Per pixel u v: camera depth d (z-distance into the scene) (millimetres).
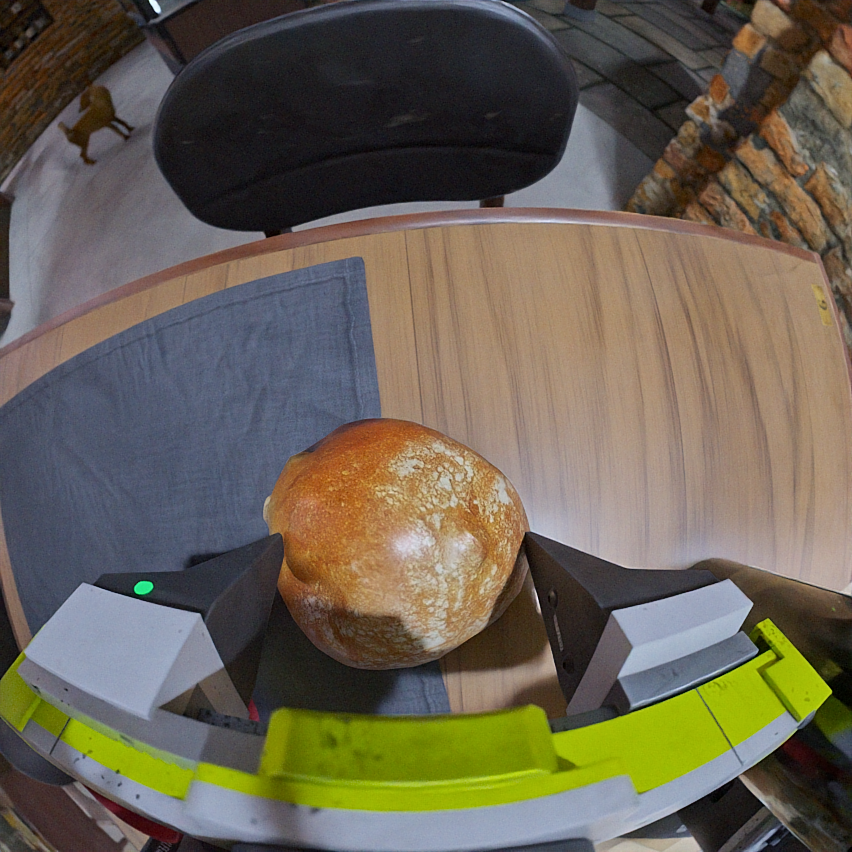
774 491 157
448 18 189
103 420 179
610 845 130
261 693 159
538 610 160
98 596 58
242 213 367
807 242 385
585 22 1182
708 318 170
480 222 180
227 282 184
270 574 107
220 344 179
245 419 174
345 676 159
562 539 163
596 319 172
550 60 213
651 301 172
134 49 1448
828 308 165
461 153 339
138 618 56
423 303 177
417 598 103
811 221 344
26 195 1285
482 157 341
